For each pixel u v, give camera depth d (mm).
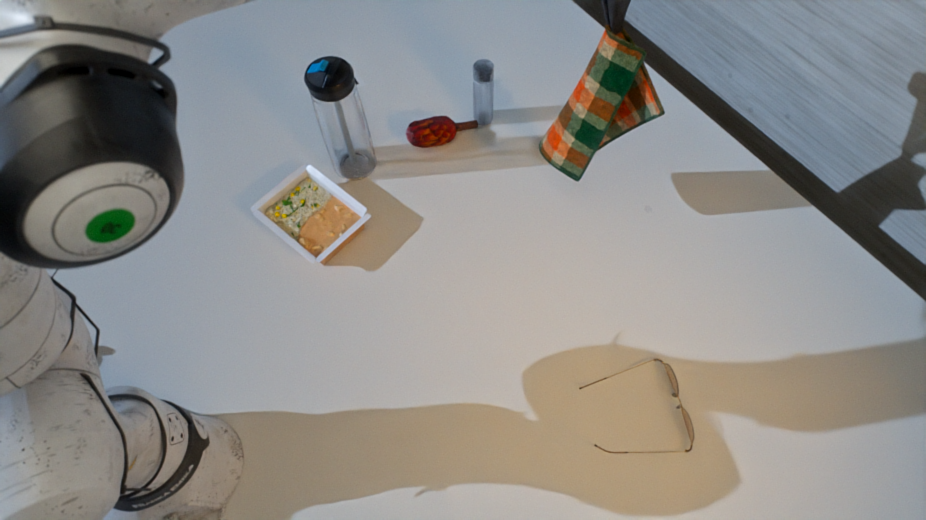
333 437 828
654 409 843
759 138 1240
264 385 867
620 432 827
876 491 785
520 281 949
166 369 881
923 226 1031
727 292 935
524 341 897
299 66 1202
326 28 1259
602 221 1005
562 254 973
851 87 1004
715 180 1046
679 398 851
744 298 929
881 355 880
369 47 1228
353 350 893
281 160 1079
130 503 664
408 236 994
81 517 463
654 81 1170
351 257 975
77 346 522
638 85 749
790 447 815
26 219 269
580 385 862
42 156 260
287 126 1121
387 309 926
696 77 1303
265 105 1149
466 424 835
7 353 384
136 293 945
